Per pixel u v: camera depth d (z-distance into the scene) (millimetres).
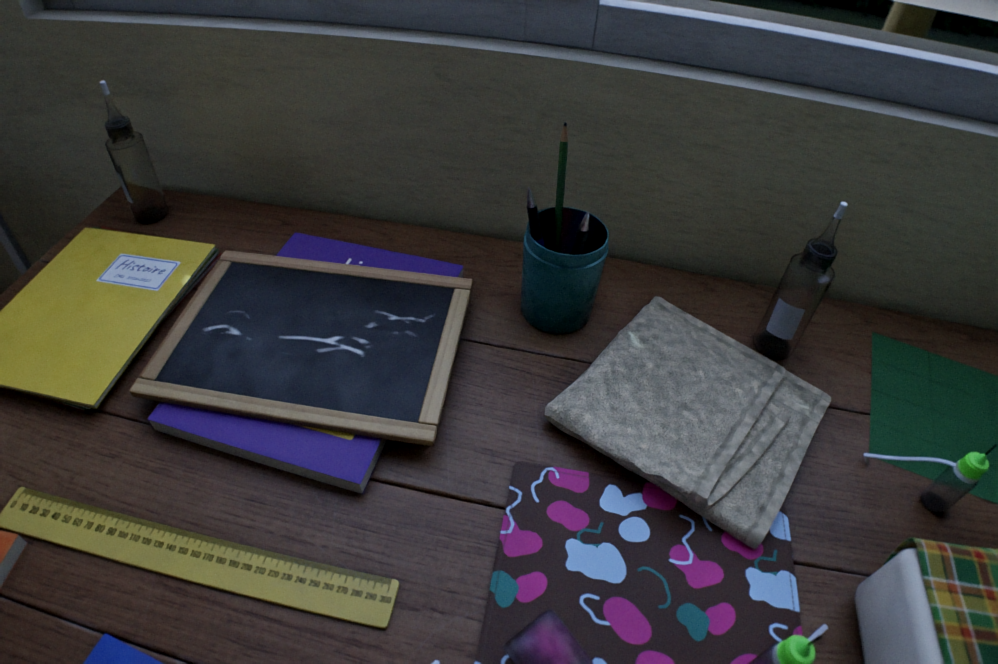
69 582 386
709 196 603
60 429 472
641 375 519
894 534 436
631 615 390
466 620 387
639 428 481
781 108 523
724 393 509
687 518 441
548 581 405
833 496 459
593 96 557
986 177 517
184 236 657
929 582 326
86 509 422
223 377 493
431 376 502
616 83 543
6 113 714
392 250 650
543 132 594
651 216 635
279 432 465
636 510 445
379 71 583
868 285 631
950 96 504
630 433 475
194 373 494
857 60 504
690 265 668
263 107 638
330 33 567
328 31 571
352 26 582
